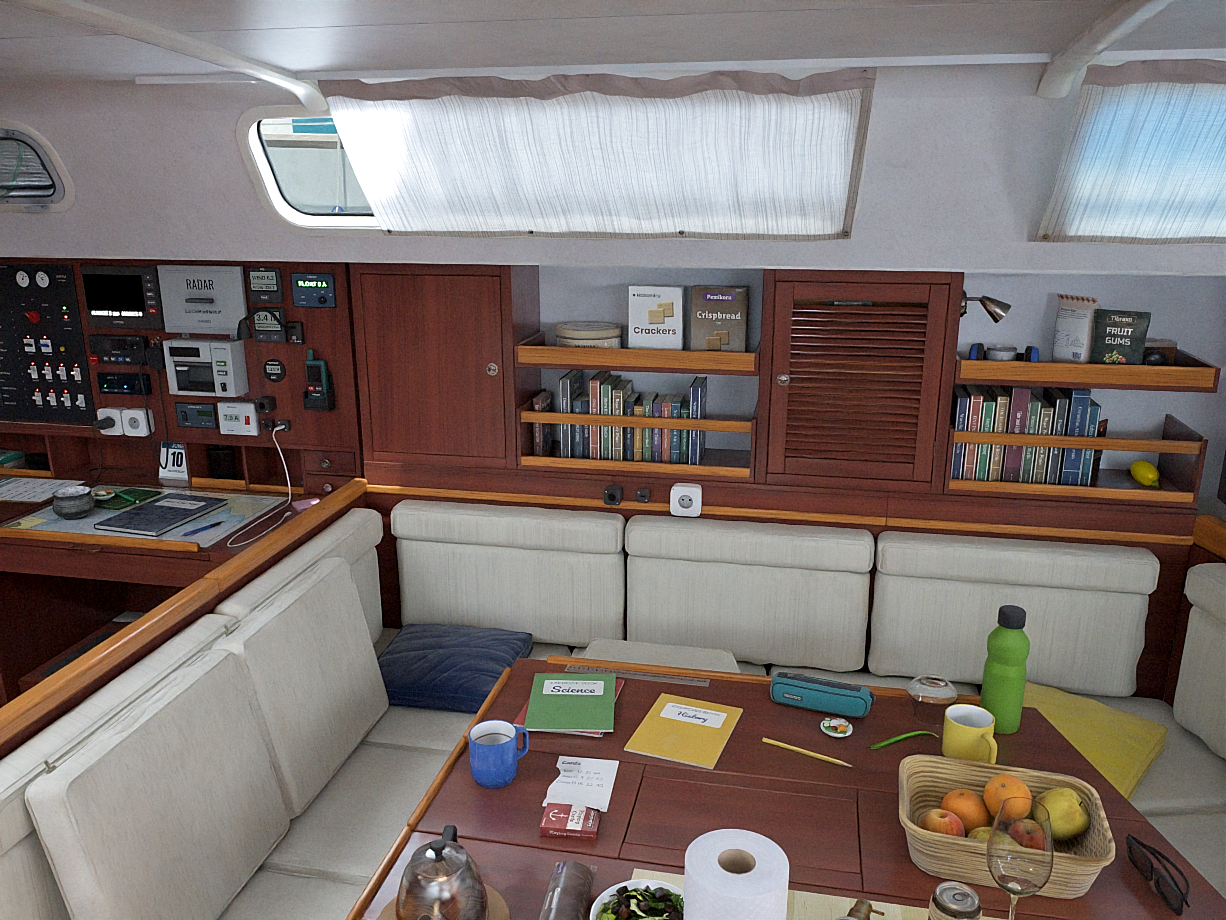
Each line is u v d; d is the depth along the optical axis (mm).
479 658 2568
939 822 1511
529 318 2806
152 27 1676
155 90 2317
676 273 2799
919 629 2557
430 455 2808
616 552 2681
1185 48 1765
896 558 2508
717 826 1612
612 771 1761
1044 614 2478
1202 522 2402
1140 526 2459
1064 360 2538
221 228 2625
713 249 2402
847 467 2573
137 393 3037
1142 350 2405
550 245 2478
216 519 2834
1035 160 2099
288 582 2279
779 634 2640
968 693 2574
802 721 1923
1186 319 2564
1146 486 2549
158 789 1656
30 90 2367
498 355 2682
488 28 1681
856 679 2642
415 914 1331
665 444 2756
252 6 1539
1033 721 1921
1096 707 2322
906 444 2525
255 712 1979
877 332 2473
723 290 2645
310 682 2130
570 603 2743
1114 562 2400
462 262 2563
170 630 2016
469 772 1760
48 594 3008
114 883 1544
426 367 2735
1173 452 2409
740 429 2613
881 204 2236
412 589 2839
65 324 3047
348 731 2252
